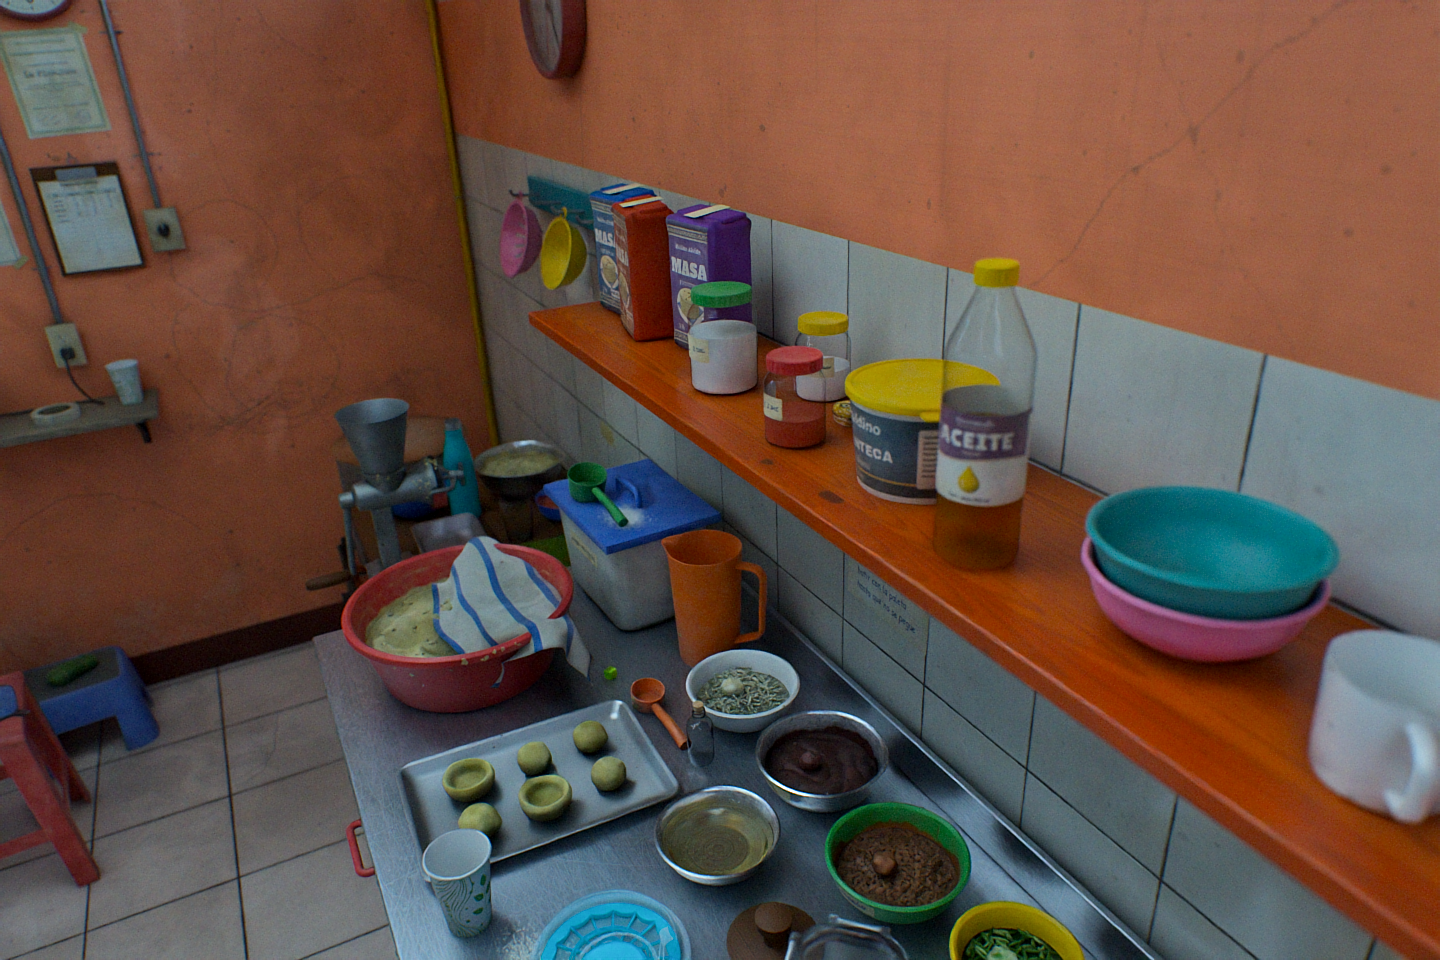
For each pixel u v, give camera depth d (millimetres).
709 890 1249
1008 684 1215
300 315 2995
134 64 2590
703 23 1511
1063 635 782
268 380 3020
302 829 2575
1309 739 660
